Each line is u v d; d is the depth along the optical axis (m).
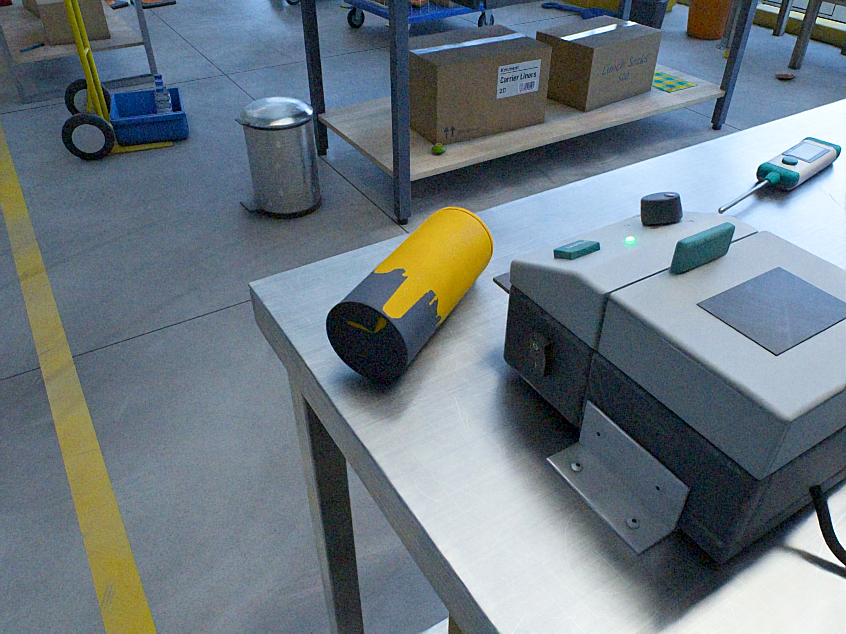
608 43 2.733
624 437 0.397
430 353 0.514
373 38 4.337
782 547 0.382
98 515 1.463
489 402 0.473
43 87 3.595
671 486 0.375
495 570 0.370
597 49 2.691
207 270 2.218
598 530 0.391
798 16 4.436
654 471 0.383
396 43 2.063
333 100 3.454
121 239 2.370
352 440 0.459
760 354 0.332
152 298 2.094
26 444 1.622
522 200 0.709
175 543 1.410
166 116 2.940
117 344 1.918
